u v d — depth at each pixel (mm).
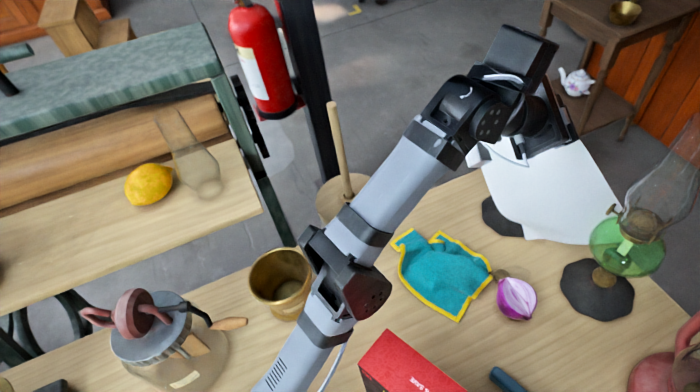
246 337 822
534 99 563
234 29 1335
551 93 585
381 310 836
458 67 2639
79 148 867
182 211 882
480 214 962
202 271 1854
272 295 849
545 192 774
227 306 865
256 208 874
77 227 874
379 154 2221
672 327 781
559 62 2596
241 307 861
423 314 825
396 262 900
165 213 881
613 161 2081
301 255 806
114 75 807
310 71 1534
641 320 792
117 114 897
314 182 2130
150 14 3313
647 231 650
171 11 3323
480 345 782
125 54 850
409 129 479
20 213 908
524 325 799
